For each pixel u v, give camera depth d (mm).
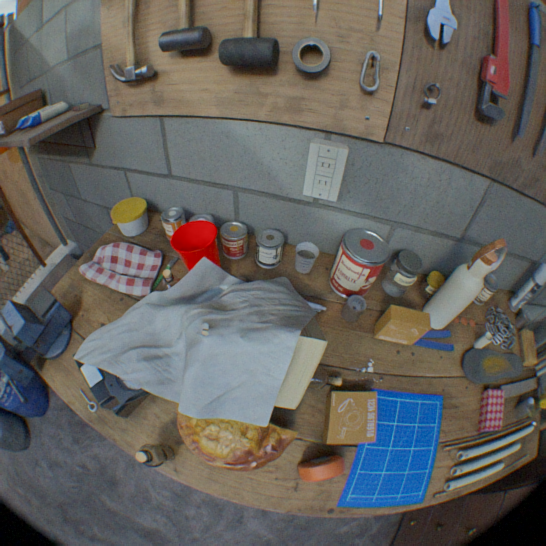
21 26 360
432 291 454
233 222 573
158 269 525
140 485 485
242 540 299
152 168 623
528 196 306
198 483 192
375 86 311
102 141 619
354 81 336
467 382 289
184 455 231
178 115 496
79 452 515
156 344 297
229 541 288
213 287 497
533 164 254
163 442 243
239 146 504
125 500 378
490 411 197
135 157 617
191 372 231
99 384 238
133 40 354
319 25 292
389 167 424
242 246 561
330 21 282
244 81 393
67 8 331
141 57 403
